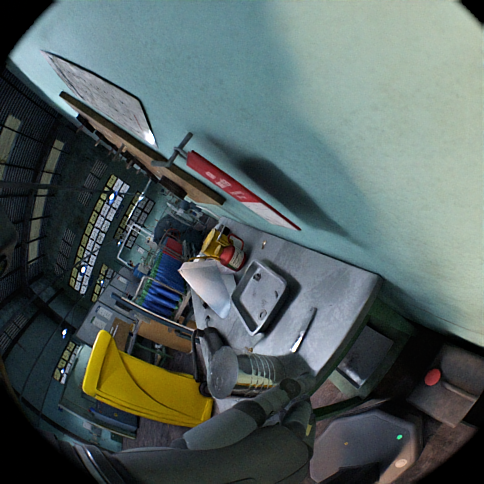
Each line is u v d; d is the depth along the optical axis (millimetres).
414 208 81
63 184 7244
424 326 568
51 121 4125
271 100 77
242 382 226
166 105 132
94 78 114
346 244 228
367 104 50
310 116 74
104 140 496
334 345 247
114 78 110
